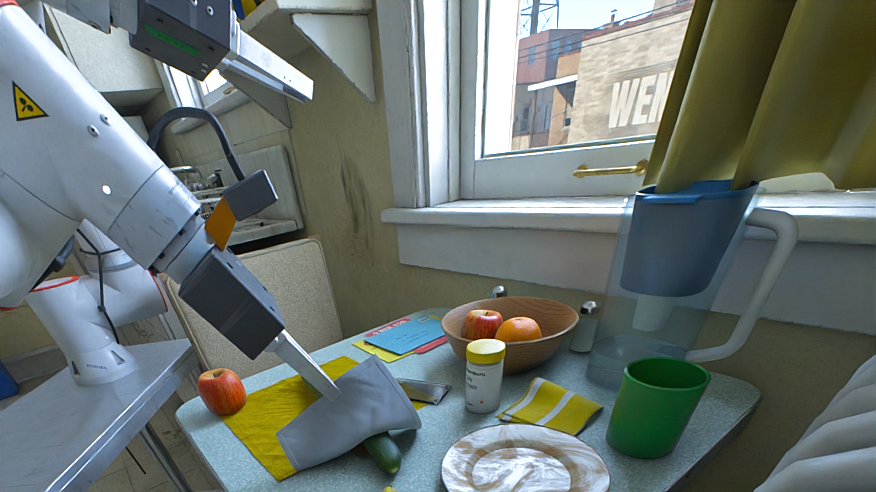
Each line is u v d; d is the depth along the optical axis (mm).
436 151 851
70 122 262
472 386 552
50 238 304
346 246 1245
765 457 622
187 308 900
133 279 878
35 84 248
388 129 872
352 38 790
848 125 400
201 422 663
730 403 521
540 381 572
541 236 718
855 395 285
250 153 1370
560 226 654
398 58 770
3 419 836
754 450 629
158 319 1258
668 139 491
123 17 386
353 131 984
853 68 386
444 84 792
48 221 293
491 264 831
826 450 260
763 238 476
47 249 310
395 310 1203
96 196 288
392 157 901
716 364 614
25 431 778
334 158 1089
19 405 885
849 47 376
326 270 1060
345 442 498
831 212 431
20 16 243
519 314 731
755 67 409
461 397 620
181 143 1904
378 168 977
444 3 722
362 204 1089
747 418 520
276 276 989
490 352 511
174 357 1003
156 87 1728
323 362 796
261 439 595
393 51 772
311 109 1067
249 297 339
